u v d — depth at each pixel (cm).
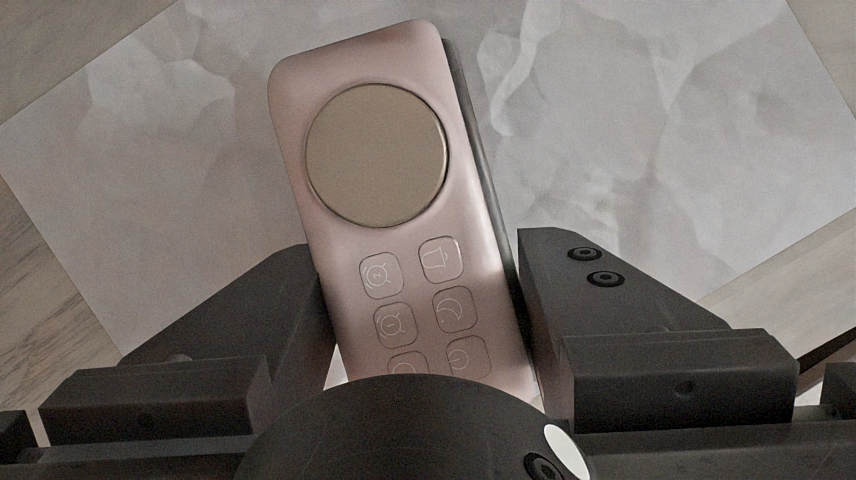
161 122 26.8
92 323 27.8
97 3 26.5
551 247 16.8
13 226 27.6
